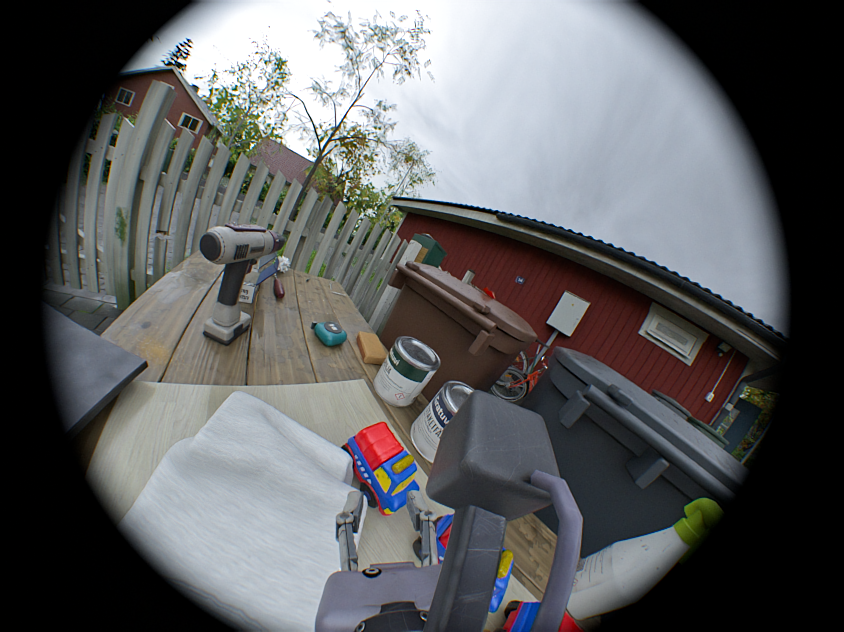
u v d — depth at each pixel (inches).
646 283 55.25
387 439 6.87
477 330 18.32
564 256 96.18
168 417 3.63
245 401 6.01
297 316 16.65
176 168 16.43
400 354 12.46
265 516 3.17
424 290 24.28
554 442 11.55
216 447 3.22
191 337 7.29
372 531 4.60
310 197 37.60
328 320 19.40
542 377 26.46
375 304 68.86
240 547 1.99
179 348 6.22
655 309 57.12
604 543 5.12
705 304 32.59
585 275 87.27
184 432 3.75
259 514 3.12
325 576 2.38
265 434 4.91
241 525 2.54
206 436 3.20
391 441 6.87
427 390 22.11
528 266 113.44
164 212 18.25
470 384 19.75
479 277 138.24
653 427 6.12
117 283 14.77
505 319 16.53
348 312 24.04
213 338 8.27
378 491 5.37
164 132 11.66
